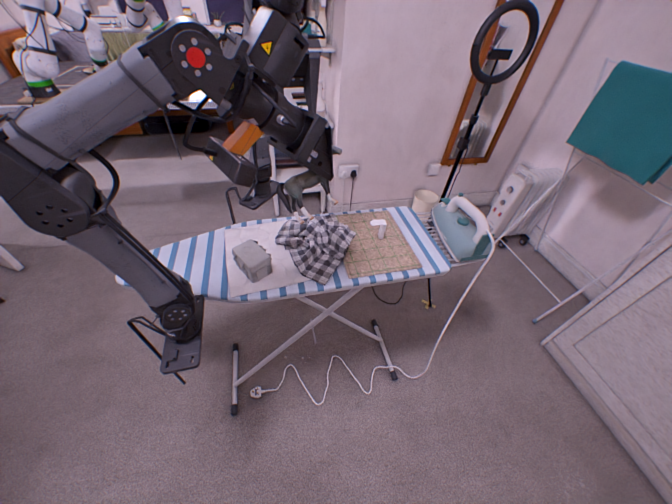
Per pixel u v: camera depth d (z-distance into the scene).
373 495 1.084
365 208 2.314
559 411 1.337
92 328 1.525
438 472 1.146
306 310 1.681
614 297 1.206
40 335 1.479
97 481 1.068
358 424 1.260
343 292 1.792
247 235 0.863
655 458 1.118
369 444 1.206
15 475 1.063
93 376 1.346
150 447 1.157
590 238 1.807
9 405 1.234
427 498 1.085
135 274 0.439
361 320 1.651
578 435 1.265
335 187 2.122
